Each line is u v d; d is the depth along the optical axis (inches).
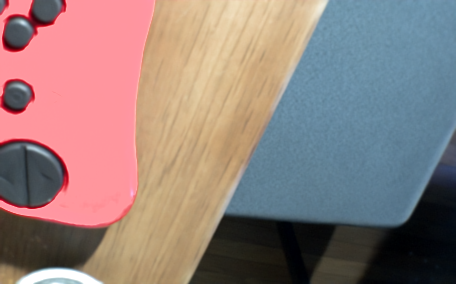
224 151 8.57
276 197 23.92
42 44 6.40
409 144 23.23
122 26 6.42
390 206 25.24
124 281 9.99
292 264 43.38
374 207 25.12
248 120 8.30
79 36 6.41
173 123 8.16
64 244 9.28
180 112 8.07
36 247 9.25
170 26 7.28
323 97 21.28
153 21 7.21
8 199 7.60
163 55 7.51
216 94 7.98
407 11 19.56
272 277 55.20
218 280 54.40
